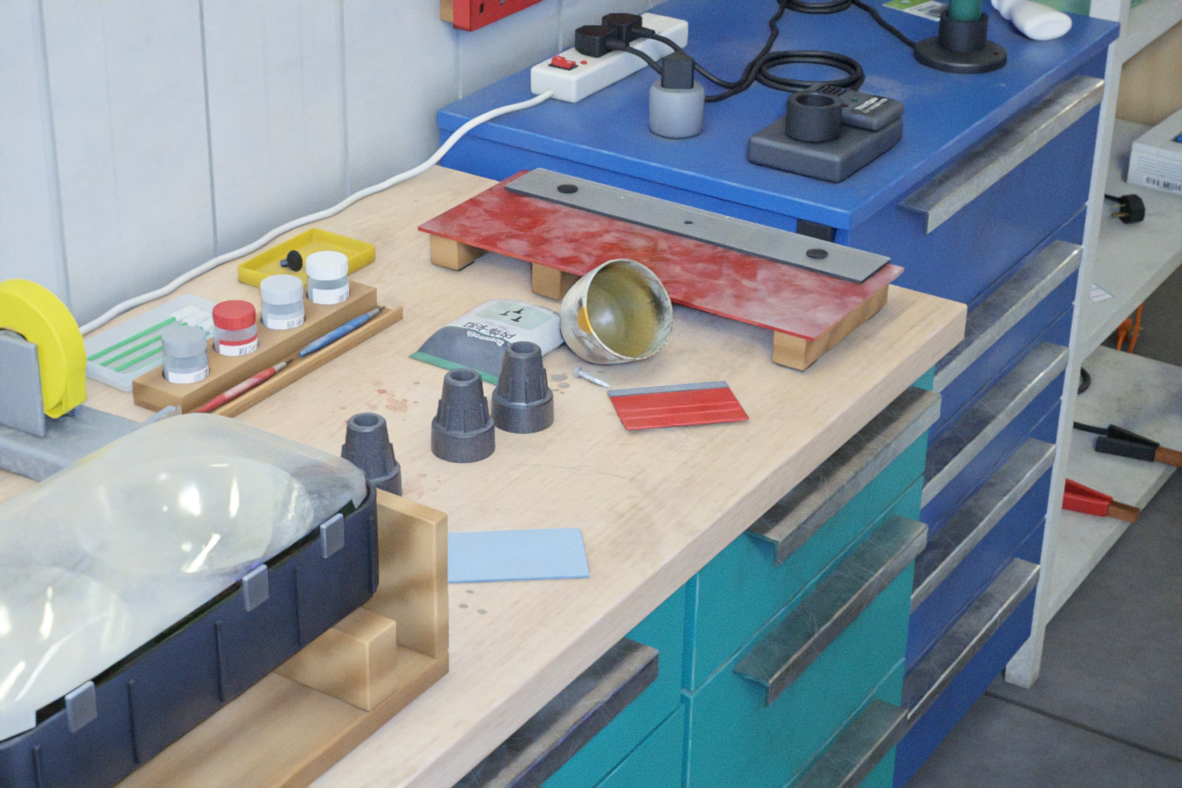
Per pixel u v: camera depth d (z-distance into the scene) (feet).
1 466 5.401
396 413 5.721
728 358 6.045
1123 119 11.644
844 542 6.184
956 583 8.422
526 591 4.971
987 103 7.439
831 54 7.743
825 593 6.067
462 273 6.515
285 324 5.992
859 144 6.804
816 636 5.883
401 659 4.617
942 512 8.062
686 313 6.297
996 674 9.201
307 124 6.831
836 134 6.811
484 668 4.697
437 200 7.014
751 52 7.872
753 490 5.421
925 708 8.137
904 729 6.722
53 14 5.787
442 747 4.447
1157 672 9.940
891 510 6.441
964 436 7.831
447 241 6.471
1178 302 13.506
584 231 6.480
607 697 4.883
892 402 6.165
